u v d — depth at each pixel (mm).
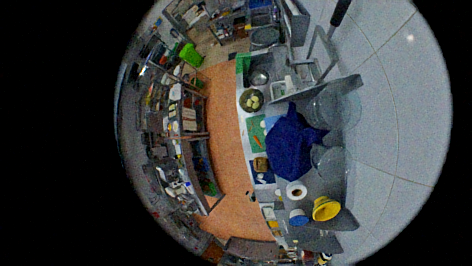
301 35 542
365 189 213
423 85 51
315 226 261
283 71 1138
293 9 427
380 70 158
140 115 785
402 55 83
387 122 161
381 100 175
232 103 2008
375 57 159
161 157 694
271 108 419
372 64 177
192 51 1652
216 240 1086
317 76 531
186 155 1099
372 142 216
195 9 2235
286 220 753
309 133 344
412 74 73
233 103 2008
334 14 170
